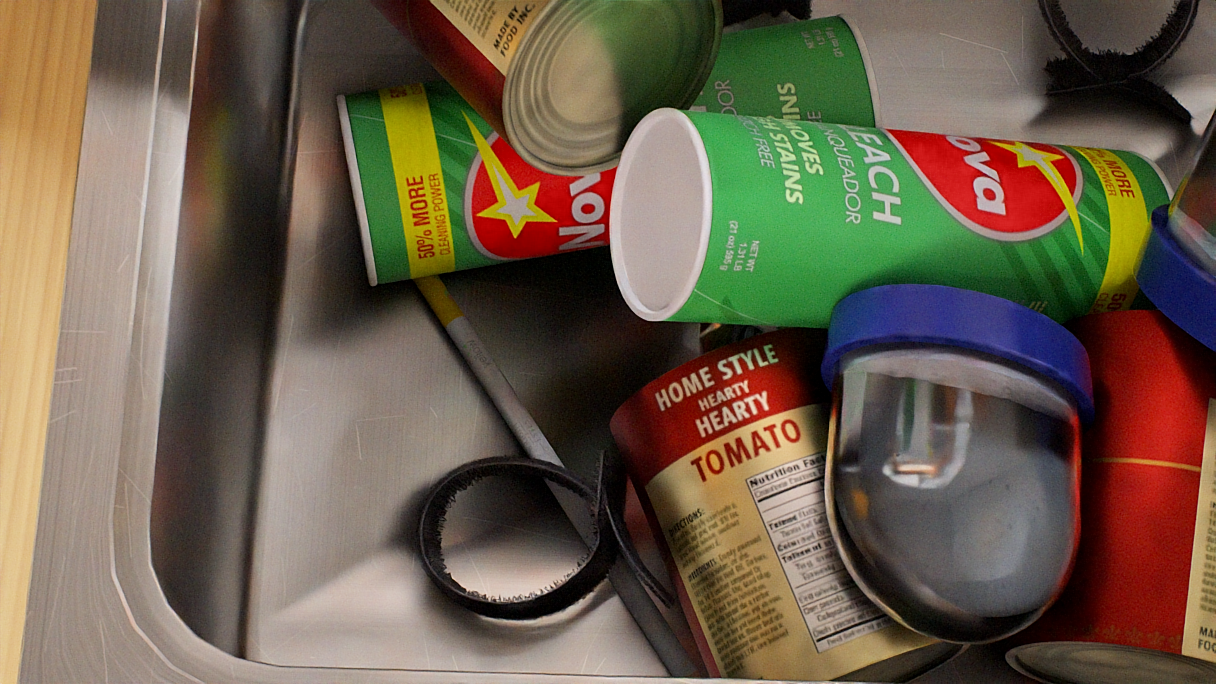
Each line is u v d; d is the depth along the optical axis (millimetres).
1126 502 686
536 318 790
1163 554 677
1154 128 813
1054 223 714
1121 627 672
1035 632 690
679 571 705
